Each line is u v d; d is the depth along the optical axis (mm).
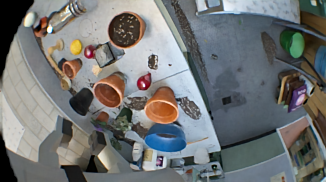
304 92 910
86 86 466
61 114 417
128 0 223
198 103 536
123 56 372
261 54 1104
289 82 1114
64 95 445
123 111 538
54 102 367
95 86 331
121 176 56
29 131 169
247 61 1209
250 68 1272
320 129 692
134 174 67
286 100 1261
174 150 683
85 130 551
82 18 226
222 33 1007
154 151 913
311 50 632
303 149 2403
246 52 1125
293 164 3347
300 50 725
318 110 749
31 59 171
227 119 2032
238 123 2123
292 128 2438
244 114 1925
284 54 1011
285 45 808
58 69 347
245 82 1437
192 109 560
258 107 1783
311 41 549
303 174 2190
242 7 242
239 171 2184
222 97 1657
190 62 856
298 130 2609
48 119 318
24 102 154
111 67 402
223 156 2663
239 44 1069
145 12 262
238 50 1125
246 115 1945
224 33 1004
